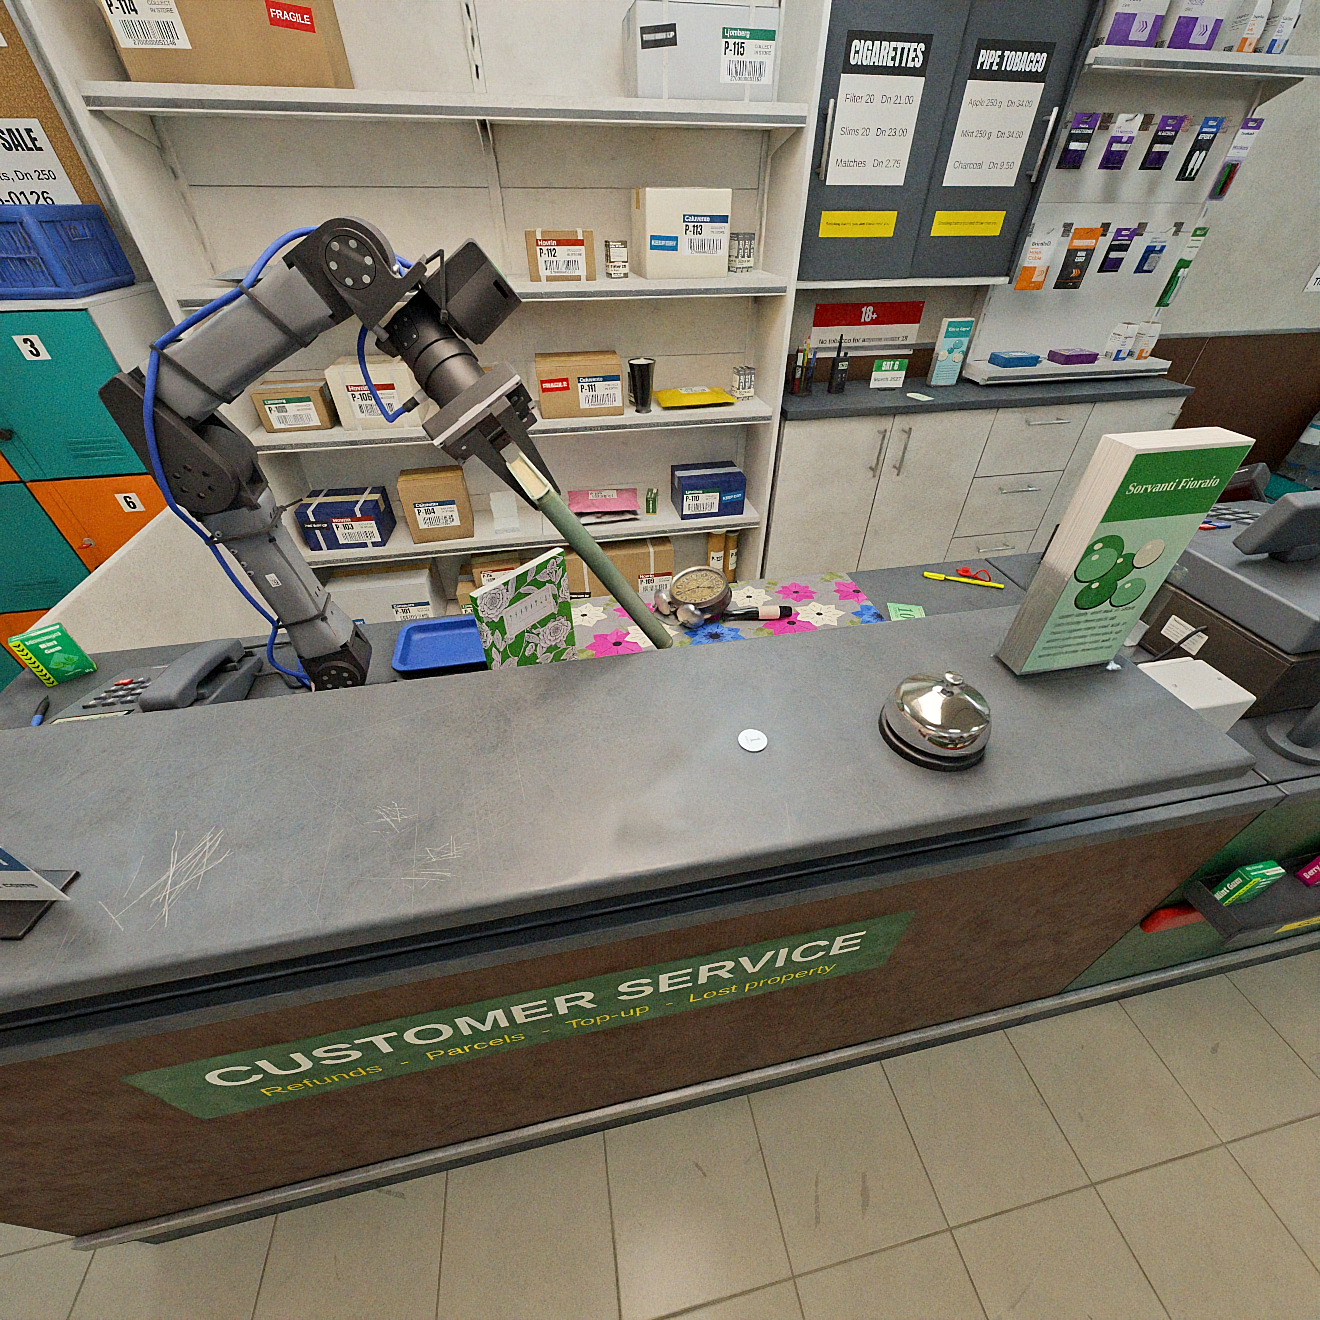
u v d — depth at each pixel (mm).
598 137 1556
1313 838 853
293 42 1189
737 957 701
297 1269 981
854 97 1509
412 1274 977
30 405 1379
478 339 542
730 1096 1157
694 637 966
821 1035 986
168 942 342
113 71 1277
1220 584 824
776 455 1986
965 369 2151
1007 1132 1128
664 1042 845
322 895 365
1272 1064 1218
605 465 2129
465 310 516
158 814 412
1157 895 874
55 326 1299
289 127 1430
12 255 1259
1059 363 2112
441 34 1384
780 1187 1065
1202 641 853
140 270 1575
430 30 1377
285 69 1210
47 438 1427
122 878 374
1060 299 2080
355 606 2003
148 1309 946
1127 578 476
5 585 1624
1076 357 2093
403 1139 886
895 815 414
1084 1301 956
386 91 1251
